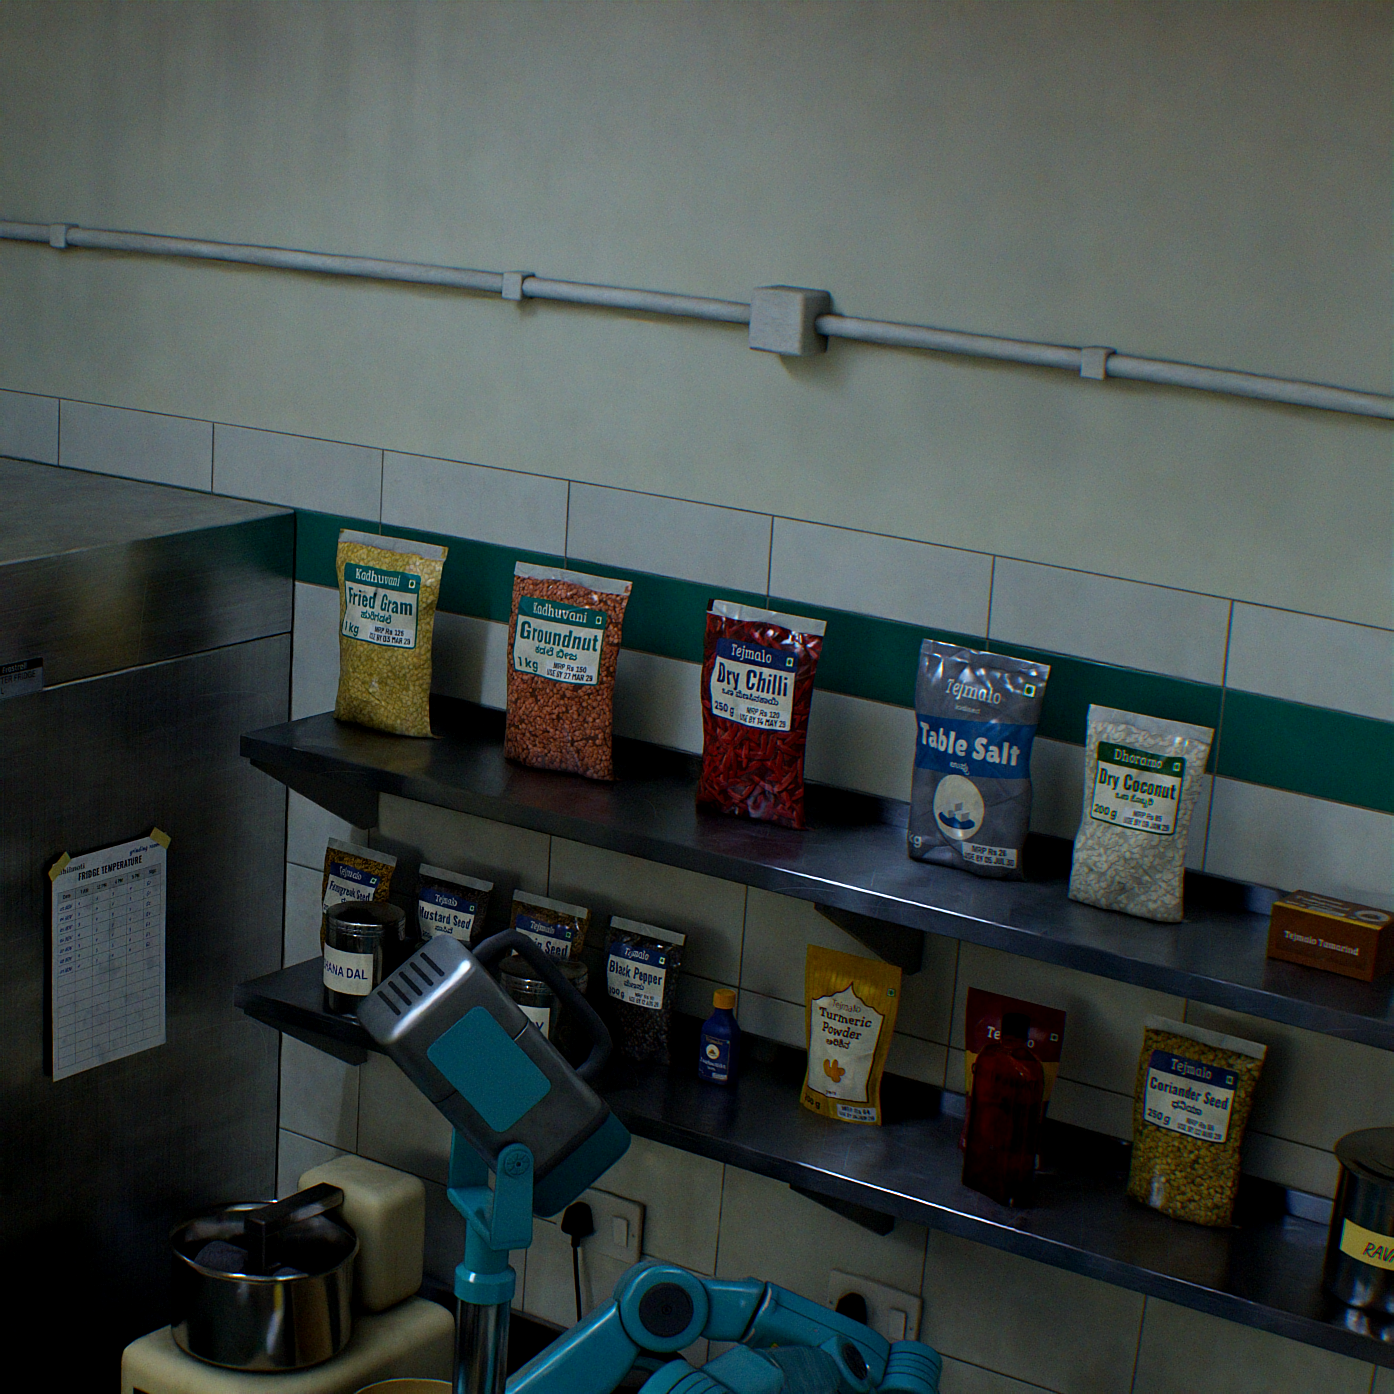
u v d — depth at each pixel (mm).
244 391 4054
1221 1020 3278
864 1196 3324
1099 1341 3461
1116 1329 3443
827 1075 3489
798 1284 3737
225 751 4014
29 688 3697
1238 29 3027
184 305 4094
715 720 3502
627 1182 3886
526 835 3883
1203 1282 3068
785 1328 3085
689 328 3569
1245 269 3084
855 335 3386
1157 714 3259
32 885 3782
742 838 3424
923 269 3344
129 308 4163
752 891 3668
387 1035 2658
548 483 3747
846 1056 3474
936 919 3193
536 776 3655
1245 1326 3327
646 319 3607
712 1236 3812
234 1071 4171
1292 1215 3243
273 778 4102
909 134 3318
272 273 3980
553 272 3682
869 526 3462
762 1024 3697
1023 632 3351
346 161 3859
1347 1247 3002
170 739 3924
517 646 3662
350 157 3853
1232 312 3105
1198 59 3065
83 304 4219
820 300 3417
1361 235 2987
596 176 3610
